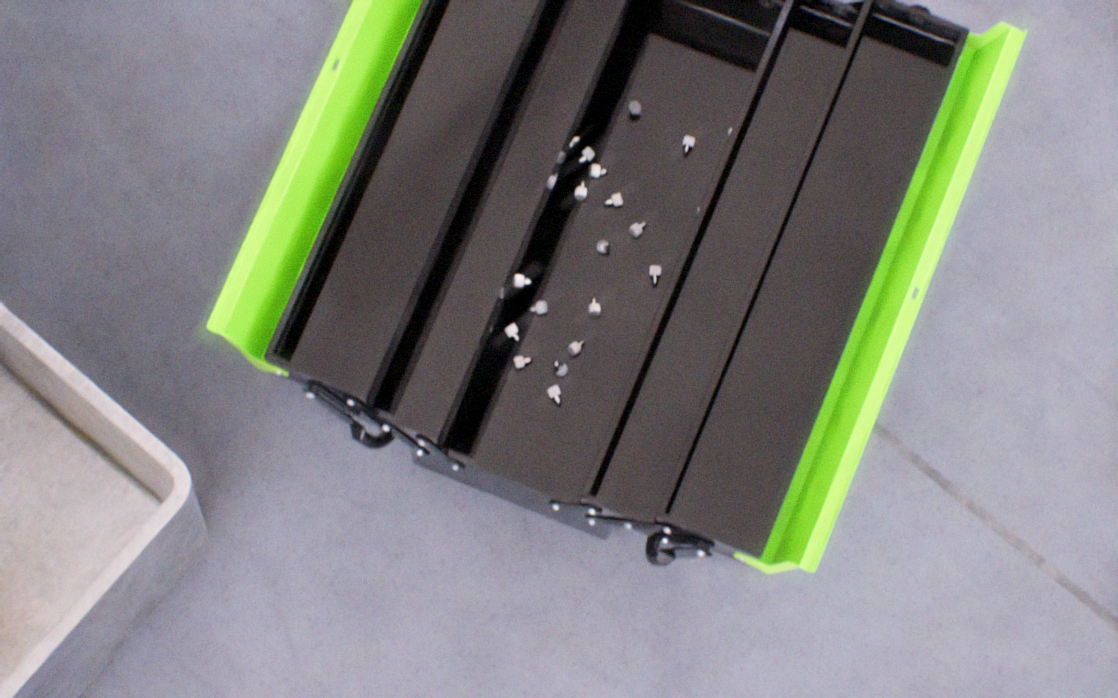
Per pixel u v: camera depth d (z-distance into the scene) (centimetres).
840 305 281.6
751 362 280.4
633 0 305.6
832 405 279.3
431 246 277.0
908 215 283.5
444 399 284.6
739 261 288.0
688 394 285.0
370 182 283.7
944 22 282.6
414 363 285.4
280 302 280.0
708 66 303.9
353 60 278.5
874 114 285.9
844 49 292.9
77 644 267.2
